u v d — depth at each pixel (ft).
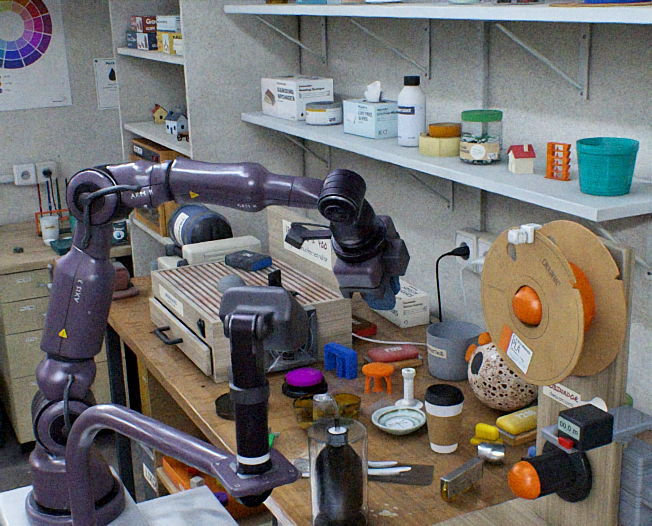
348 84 8.239
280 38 8.860
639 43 5.166
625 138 5.008
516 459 5.144
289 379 6.020
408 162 6.140
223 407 5.763
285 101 8.102
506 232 3.909
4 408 12.959
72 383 3.940
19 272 11.006
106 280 3.853
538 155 6.084
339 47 8.280
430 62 7.034
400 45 7.373
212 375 6.311
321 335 6.535
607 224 5.613
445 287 7.339
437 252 7.364
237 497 2.676
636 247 5.429
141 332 7.251
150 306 7.317
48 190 12.112
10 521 4.132
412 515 4.635
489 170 5.650
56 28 12.510
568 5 4.528
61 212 12.257
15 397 11.348
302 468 5.123
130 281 8.541
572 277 3.580
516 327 3.948
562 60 5.740
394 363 6.380
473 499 4.761
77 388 3.951
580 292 3.773
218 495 7.123
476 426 5.304
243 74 8.787
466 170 5.673
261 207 3.661
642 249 5.389
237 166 3.626
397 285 3.982
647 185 5.106
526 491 4.029
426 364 6.465
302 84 7.928
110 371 8.574
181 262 7.691
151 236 11.406
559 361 3.730
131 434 3.037
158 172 3.685
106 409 3.140
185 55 8.500
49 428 3.920
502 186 5.275
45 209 13.039
